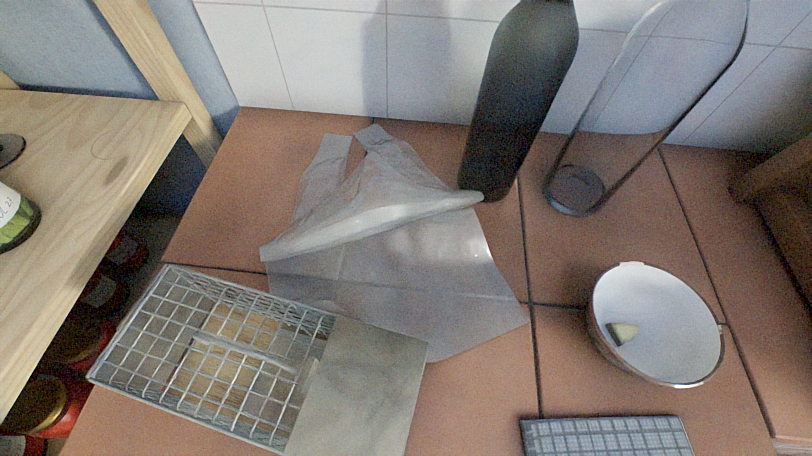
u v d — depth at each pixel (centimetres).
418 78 45.3
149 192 78.9
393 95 48.0
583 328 35.1
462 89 45.9
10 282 32.8
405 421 21.4
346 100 49.6
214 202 43.1
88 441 29.4
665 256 39.7
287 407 29.4
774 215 40.4
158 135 43.6
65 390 46.5
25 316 31.1
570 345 34.2
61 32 45.9
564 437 29.2
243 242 40.1
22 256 34.3
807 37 35.4
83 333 49.6
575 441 29.1
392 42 41.5
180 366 23.3
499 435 30.1
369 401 21.9
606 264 39.1
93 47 47.4
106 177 39.9
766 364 33.4
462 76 44.3
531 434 29.4
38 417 43.8
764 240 41.0
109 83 52.6
